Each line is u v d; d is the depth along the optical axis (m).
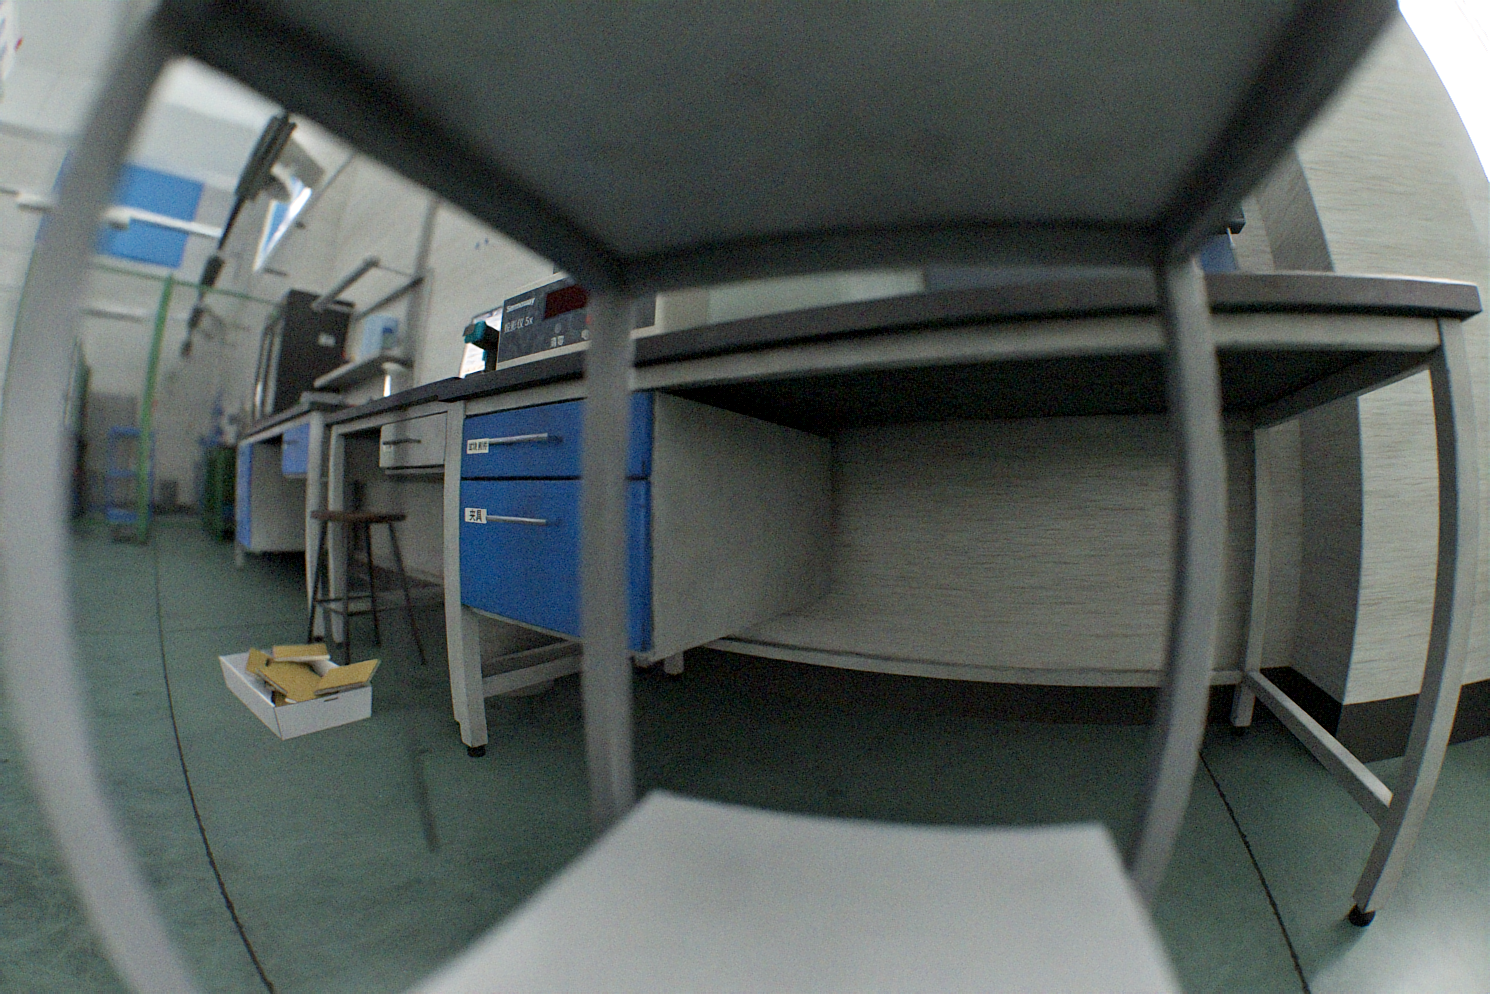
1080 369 0.649
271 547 2.155
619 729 0.374
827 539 1.230
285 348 2.613
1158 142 0.199
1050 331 0.470
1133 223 0.283
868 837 0.264
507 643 1.231
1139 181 0.237
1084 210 0.281
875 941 0.176
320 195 3.114
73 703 0.062
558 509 0.764
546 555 0.772
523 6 0.146
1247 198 0.189
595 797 0.368
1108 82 0.169
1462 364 0.222
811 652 1.266
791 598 1.058
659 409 0.716
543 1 0.145
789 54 0.184
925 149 0.245
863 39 0.172
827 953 0.171
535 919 0.180
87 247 0.069
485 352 1.181
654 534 0.701
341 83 0.151
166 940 0.058
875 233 0.335
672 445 0.740
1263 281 0.339
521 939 0.164
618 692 0.377
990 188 0.275
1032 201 0.282
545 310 0.918
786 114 0.225
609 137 0.239
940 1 0.146
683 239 0.361
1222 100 0.153
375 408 1.184
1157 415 0.925
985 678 1.064
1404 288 0.251
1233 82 0.139
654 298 0.792
